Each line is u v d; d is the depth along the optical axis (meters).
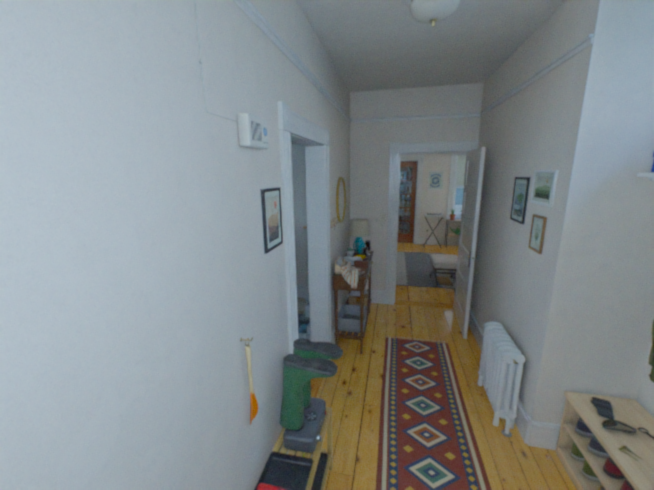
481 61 2.851
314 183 2.654
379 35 2.269
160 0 0.784
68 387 0.593
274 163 1.553
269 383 1.593
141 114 0.739
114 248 0.680
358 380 2.788
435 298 4.545
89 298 0.628
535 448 2.080
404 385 2.707
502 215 2.771
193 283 0.955
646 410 1.785
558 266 1.822
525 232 2.273
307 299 3.813
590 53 1.573
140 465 0.774
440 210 7.626
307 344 1.676
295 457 1.518
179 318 0.897
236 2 1.125
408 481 1.869
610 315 1.821
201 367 1.011
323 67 2.475
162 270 0.824
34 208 0.526
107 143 0.655
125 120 0.696
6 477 0.501
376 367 2.969
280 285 1.699
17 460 0.515
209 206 1.023
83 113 0.602
